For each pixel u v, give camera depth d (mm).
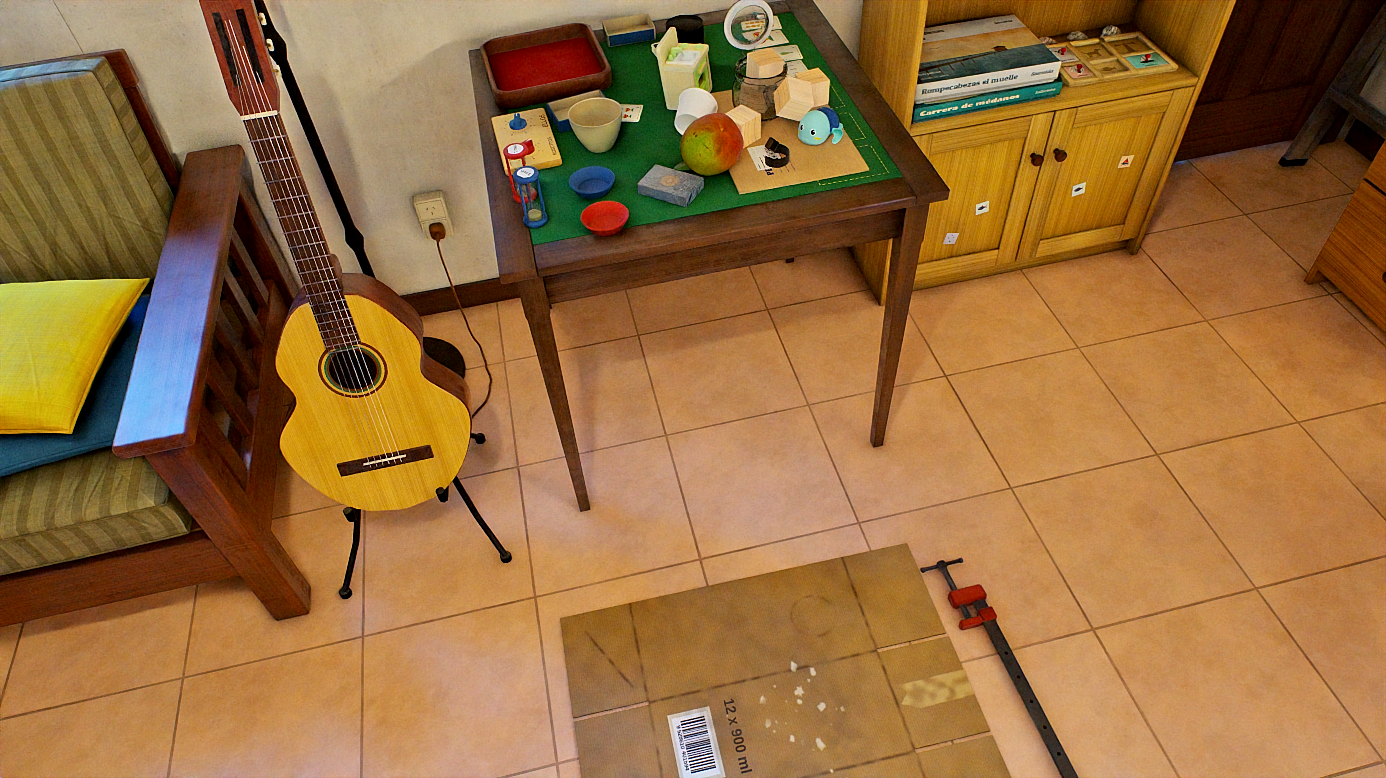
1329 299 2385
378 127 2114
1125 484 2032
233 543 1703
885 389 1986
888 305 1821
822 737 1689
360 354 1659
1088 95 2122
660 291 2542
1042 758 1647
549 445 2193
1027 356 2306
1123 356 2289
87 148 1752
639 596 1908
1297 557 1889
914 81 1974
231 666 1850
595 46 1921
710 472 2114
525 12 2001
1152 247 2558
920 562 1928
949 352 2329
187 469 1541
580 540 2008
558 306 2522
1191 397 2189
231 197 1900
